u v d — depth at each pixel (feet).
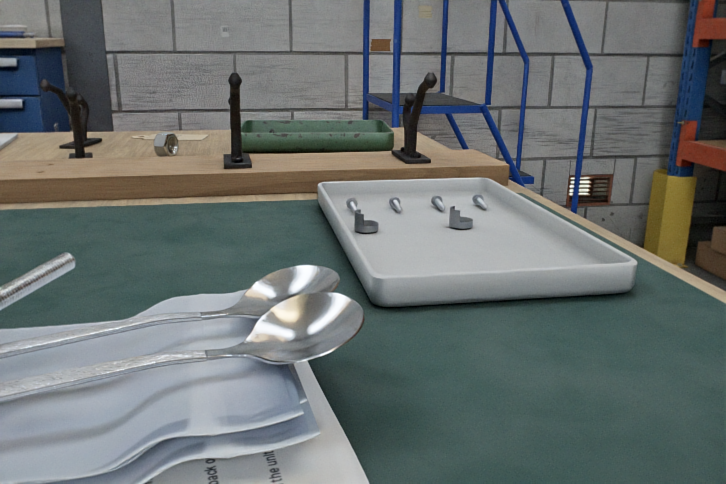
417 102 1.883
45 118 7.678
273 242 1.346
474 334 0.940
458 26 9.449
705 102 9.876
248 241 1.351
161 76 8.935
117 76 8.850
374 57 9.363
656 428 0.718
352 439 0.693
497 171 1.924
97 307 1.019
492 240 1.339
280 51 9.119
